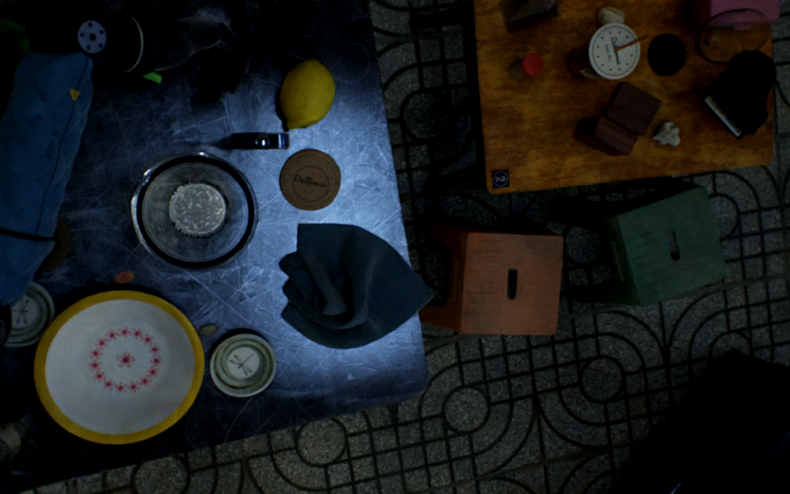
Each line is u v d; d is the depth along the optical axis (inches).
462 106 74.70
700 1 56.00
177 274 42.17
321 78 40.21
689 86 57.98
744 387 78.35
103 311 40.44
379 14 72.11
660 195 69.22
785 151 82.70
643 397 82.10
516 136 55.48
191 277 42.34
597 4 55.79
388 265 44.47
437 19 66.44
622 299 71.14
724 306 83.06
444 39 73.67
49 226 28.40
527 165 55.89
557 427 80.32
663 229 68.37
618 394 81.44
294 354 44.00
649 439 82.74
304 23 42.29
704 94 55.66
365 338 43.42
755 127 55.84
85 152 40.58
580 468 81.34
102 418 40.96
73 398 40.63
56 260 40.67
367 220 44.13
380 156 43.92
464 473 78.59
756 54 55.26
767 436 71.35
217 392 43.28
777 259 83.83
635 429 82.27
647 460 81.52
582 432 80.98
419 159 74.31
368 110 43.51
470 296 65.15
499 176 55.48
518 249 65.65
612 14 54.95
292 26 42.17
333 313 42.01
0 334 27.34
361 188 43.87
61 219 40.55
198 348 40.94
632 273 68.20
